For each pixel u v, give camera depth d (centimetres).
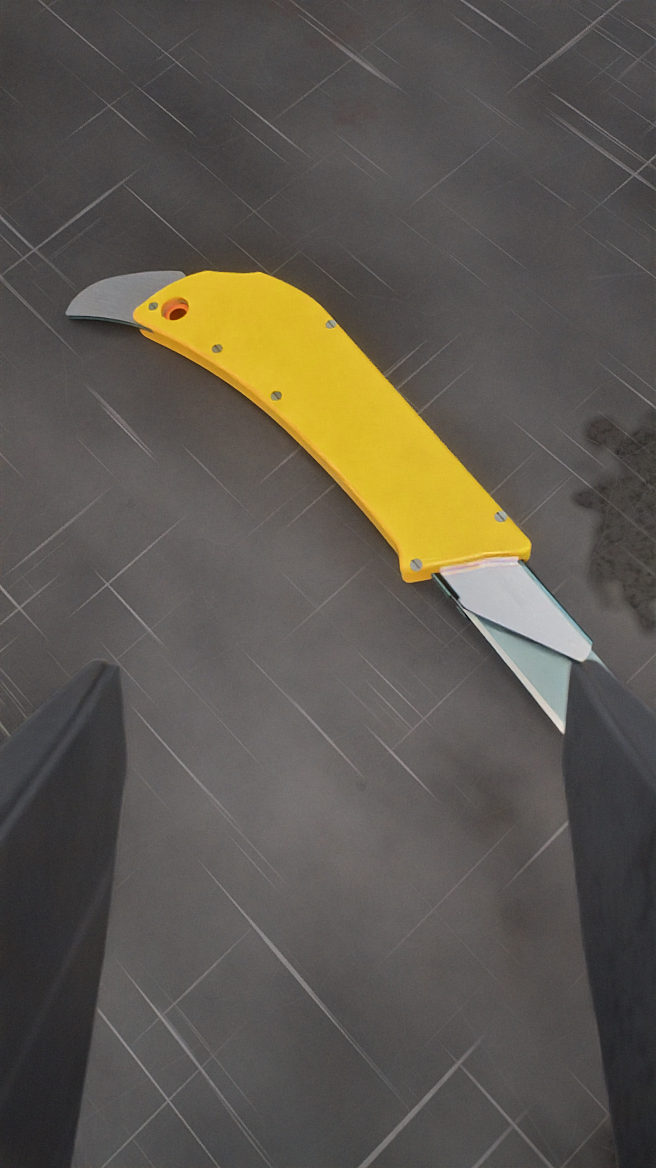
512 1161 21.1
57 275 29.6
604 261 28.5
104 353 28.6
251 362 26.6
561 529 25.9
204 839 23.8
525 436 26.8
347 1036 22.2
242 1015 22.4
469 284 28.6
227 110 31.3
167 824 24.0
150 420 27.8
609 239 28.8
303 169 30.4
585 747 9.1
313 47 32.0
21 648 25.7
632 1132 8.0
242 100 31.4
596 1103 21.4
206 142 31.0
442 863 23.3
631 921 7.9
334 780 24.1
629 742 8.0
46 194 30.7
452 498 24.1
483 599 23.4
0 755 7.8
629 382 27.2
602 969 8.6
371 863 23.4
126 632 25.7
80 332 28.9
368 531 26.2
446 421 27.1
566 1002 22.1
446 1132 21.4
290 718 24.7
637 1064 7.8
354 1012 22.3
